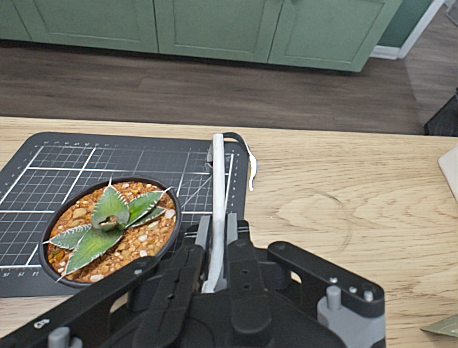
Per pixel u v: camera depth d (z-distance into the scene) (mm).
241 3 1291
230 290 111
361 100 1616
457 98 1336
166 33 1367
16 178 306
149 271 131
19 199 292
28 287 243
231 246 149
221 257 181
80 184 314
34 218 282
